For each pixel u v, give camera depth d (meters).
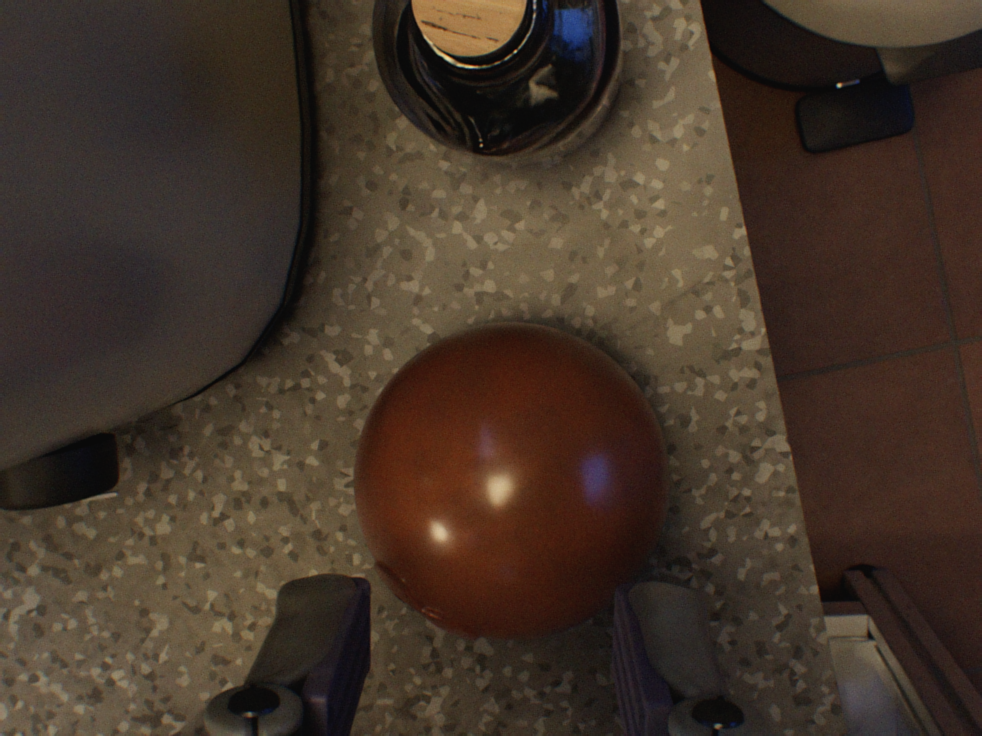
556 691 0.287
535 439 0.223
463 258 0.277
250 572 0.289
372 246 0.278
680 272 0.274
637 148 0.271
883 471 1.186
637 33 0.268
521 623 0.233
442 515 0.224
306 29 0.273
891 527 1.191
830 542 1.197
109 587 0.291
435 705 0.289
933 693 0.884
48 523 0.291
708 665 0.175
